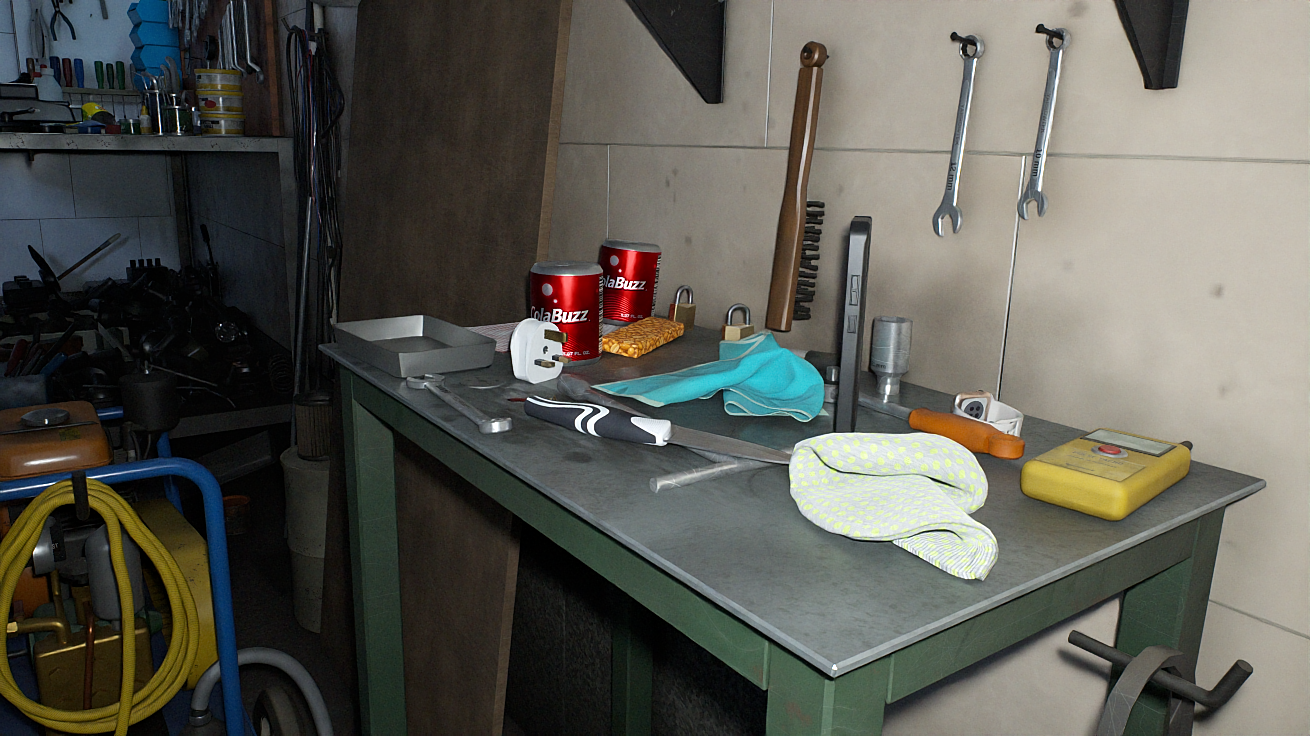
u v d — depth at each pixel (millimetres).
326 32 2065
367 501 921
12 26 3296
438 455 725
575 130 1252
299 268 2260
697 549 469
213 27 2865
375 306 1586
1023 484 546
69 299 3566
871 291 861
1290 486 592
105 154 3545
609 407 647
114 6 3447
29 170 3414
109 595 1155
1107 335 680
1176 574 592
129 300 3250
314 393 1935
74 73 3417
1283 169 574
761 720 1057
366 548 931
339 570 1753
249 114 2609
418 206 1429
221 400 2474
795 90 910
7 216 3403
